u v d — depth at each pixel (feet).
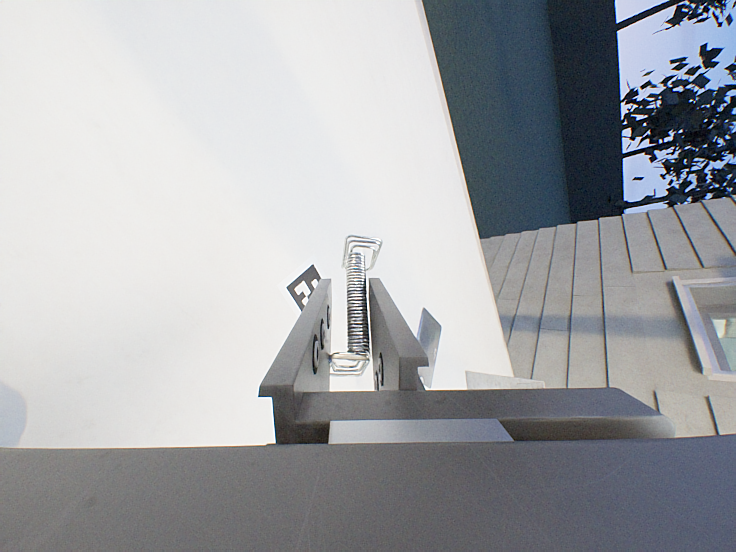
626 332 3.779
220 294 0.554
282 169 0.680
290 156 0.700
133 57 0.470
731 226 4.538
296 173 0.712
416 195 1.183
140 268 0.461
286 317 0.666
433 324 1.234
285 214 0.680
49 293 0.385
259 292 0.617
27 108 0.377
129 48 0.466
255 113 0.634
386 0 1.077
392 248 1.026
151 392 0.463
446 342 1.334
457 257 1.490
